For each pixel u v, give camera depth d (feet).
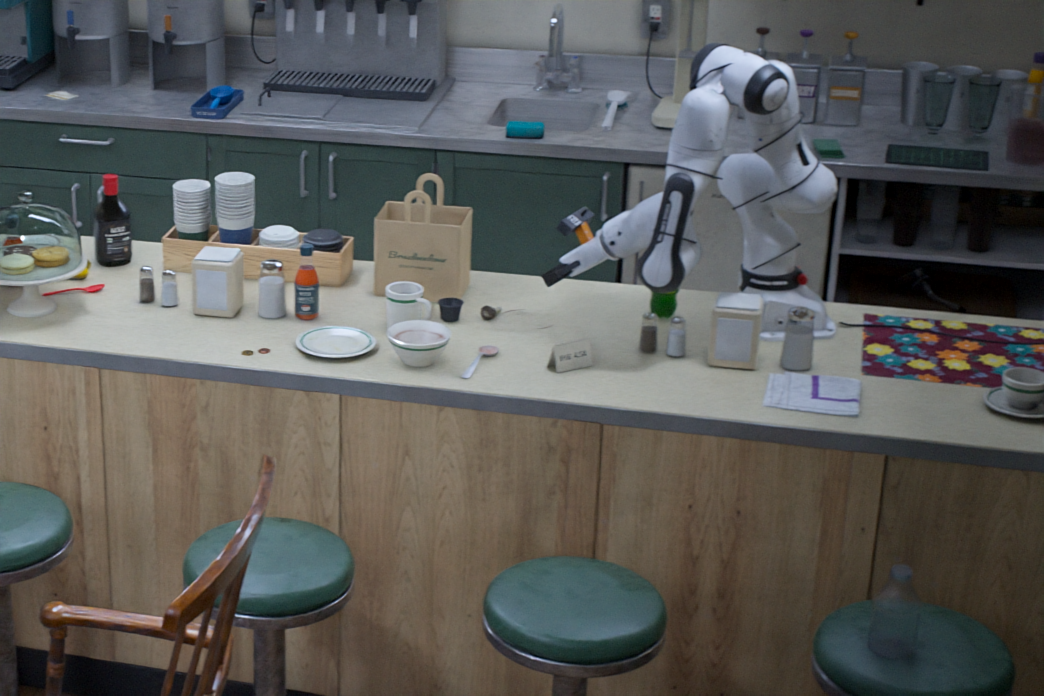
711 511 13.158
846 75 18.677
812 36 19.529
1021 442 12.406
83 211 20.628
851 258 20.047
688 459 13.068
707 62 13.171
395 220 15.230
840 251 18.312
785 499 12.953
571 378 13.527
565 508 13.503
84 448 14.580
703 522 13.208
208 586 10.297
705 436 12.966
